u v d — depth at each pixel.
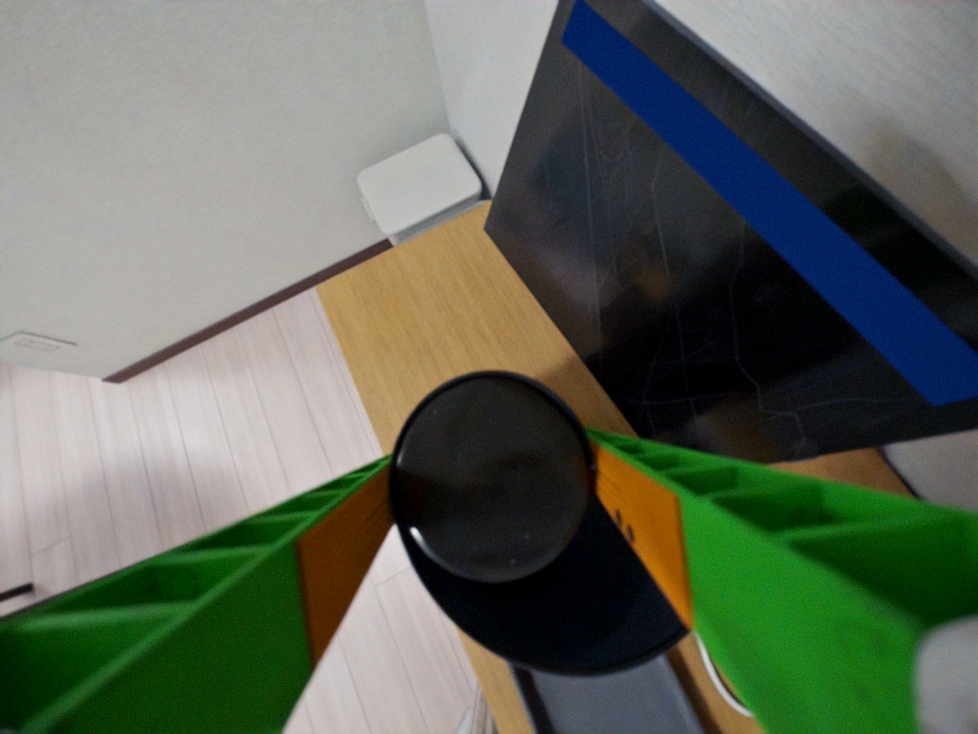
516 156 0.212
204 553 0.055
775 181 0.118
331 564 0.066
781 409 0.146
